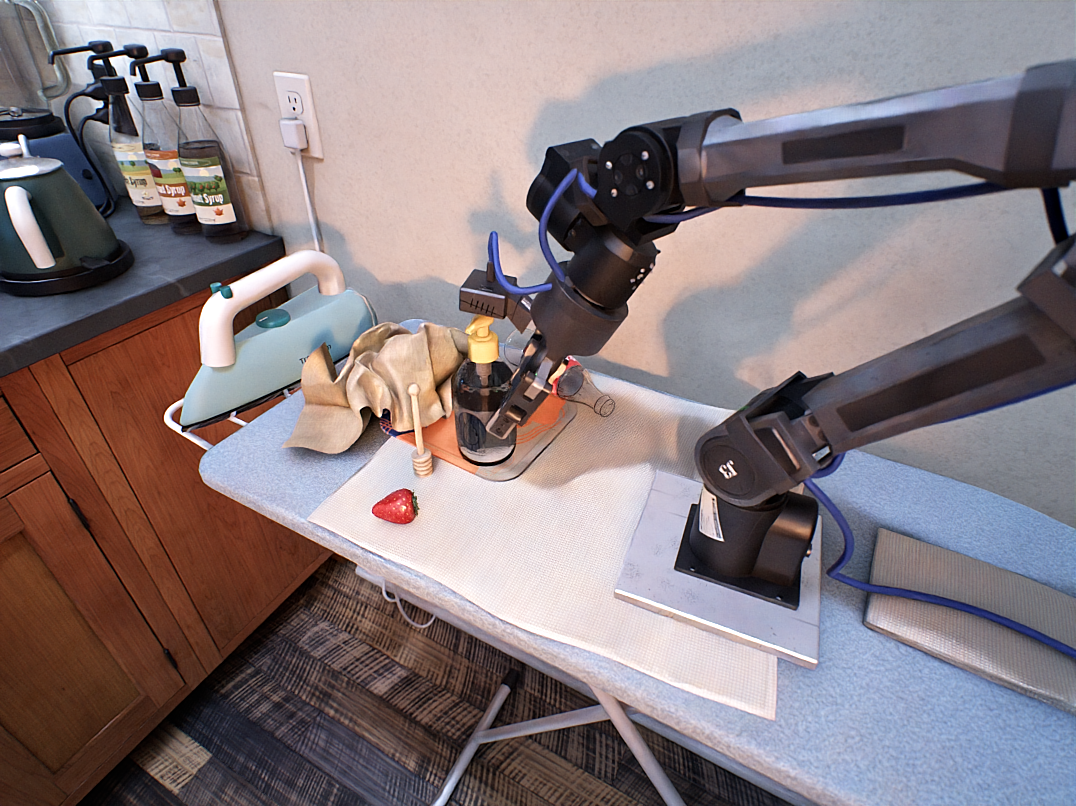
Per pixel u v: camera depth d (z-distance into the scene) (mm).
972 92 259
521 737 1224
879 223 590
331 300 791
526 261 816
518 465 612
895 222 583
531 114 704
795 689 429
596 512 565
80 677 970
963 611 470
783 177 332
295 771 1164
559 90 673
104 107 1039
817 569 501
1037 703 424
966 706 421
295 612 1450
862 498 588
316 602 1474
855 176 308
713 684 430
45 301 817
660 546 518
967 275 577
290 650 1369
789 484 385
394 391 651
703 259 695
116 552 954
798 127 315
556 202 442
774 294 676
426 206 850
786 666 443
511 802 1128
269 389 725
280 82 853
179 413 981
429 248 888
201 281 921
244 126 931
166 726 1228
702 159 361
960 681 436
